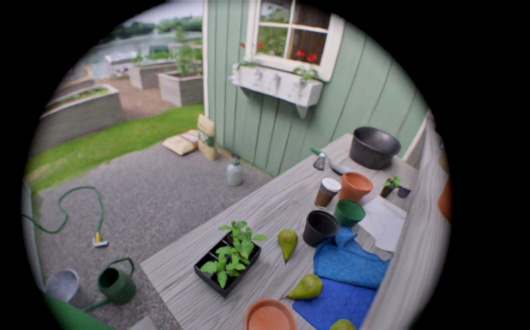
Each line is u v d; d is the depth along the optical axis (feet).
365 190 2.134
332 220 1.890
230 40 5.970
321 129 5.379
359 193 2.175
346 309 1.489
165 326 3.704
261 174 7.721
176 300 1.488
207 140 7.527
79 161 7.579
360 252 1.866
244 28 5.375
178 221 5.709
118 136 9.390
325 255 1.822
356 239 2.045
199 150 8.578
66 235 5.004
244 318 1.429
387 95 3.762
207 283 1.587
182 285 1.580
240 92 6.851
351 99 4.399
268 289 1.606
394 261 0.657
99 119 9.662
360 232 2.121
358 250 1.870
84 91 10.169
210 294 1.545
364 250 1.927
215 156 8.057
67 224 5.281
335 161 3.234
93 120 9.460
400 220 2.255
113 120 10.247
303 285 1.496
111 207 5.912
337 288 1.622
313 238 1.826
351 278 1.639
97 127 9.819
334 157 3.334
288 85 4.717
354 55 3.811
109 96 9.361
